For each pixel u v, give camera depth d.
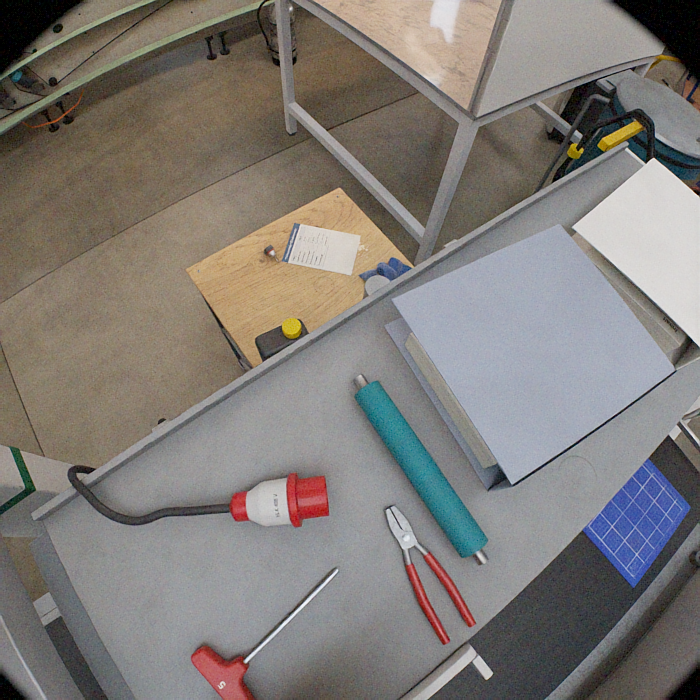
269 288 1.124
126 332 1.859
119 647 0.443
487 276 0.560
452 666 0.438
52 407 1.712
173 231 2.078
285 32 1.782
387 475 0.535
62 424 1.688
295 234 1.194
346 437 0.550
